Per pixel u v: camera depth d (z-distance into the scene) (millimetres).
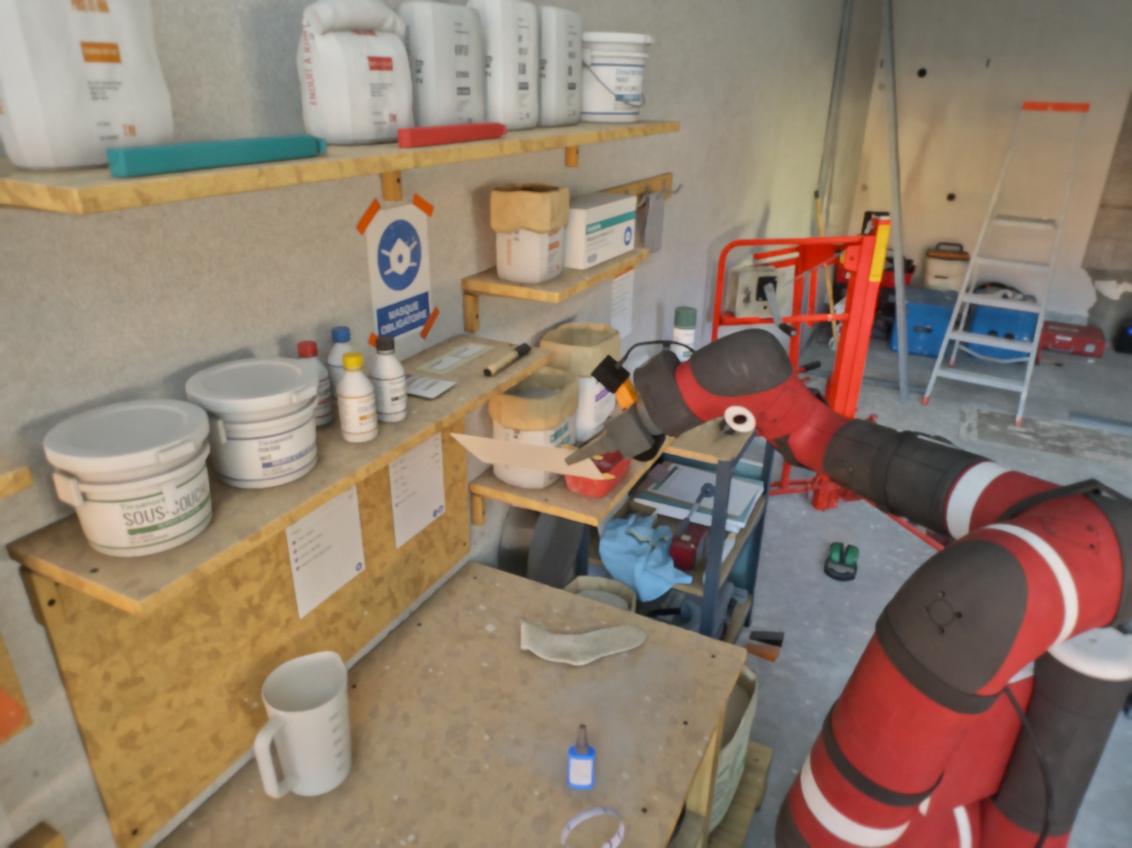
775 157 3433
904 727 644
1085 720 714
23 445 761
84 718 867
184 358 906
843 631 2667
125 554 743
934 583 609
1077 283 5750
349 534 1227
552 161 1609
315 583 1176
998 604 572
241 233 943
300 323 1060
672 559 2074
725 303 3149
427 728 1203
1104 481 3731
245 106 912
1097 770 2145
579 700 1262
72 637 835
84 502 720
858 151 5890
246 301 970
